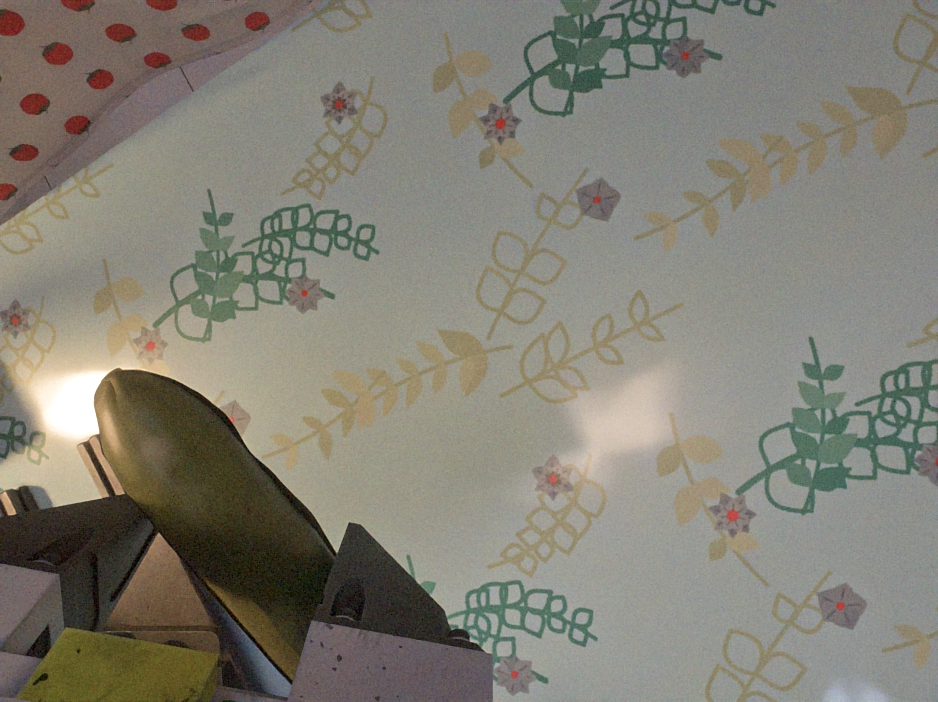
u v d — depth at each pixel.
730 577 0.416
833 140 0.406
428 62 0.447
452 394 0.445
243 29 0.453
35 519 0.166
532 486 0.436
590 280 0.430
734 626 0.416
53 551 0.157
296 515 0.196
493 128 0.440
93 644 0.117
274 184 0.465
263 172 0.466
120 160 0.484
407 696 0.134
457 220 0.444
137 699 0.110
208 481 0.177
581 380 0.431
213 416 0.185
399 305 0.451
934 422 0.397
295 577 0.188
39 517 0.168
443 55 0.446
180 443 0.174
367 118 0.454
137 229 0.482
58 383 0.493
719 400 0.417
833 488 0.406
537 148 0.435
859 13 0.404
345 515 0.457
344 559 0.182
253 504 0.184
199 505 0.176
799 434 0.409
